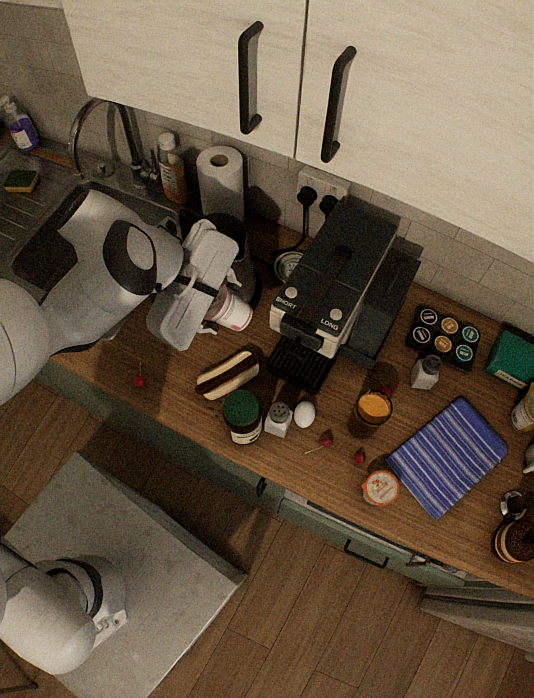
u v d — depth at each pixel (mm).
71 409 1946
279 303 839
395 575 1702
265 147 596
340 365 1085
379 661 1559
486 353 1108
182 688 1499
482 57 364
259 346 1099
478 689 1499
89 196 589
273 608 1644
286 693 1504
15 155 1371
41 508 904
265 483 1170
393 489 903
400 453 989
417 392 1061
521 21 318
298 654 1571
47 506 907
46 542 875
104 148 1310
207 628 1603
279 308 842
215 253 769
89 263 564
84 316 588
